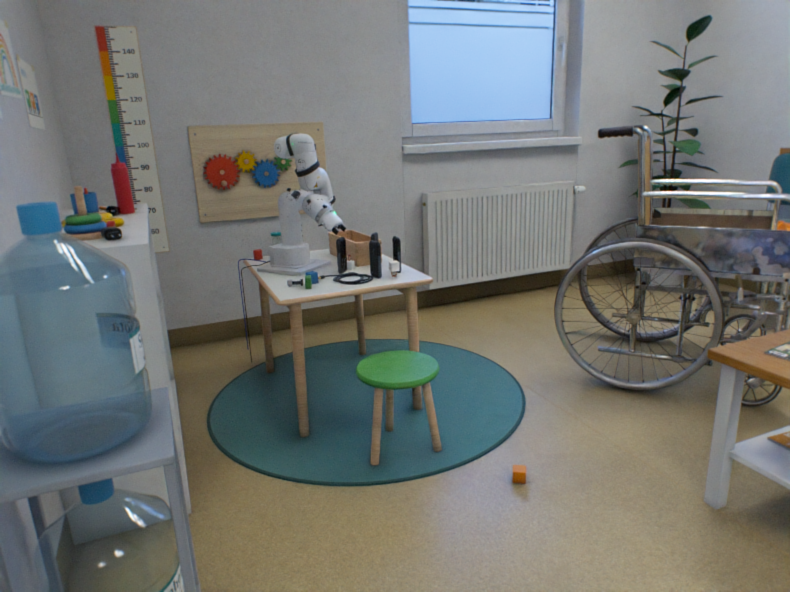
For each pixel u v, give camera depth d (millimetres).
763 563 1364
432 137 3332
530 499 1630
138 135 2619
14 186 1485
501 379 2395
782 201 3073
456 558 1418
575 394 2250
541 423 2042
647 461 1790
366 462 1833
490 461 1823
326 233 3087
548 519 1545
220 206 2823
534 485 1693
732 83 3412
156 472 1557
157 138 2658
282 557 1444
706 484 1573
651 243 2074
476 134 3438
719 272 2057
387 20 2939
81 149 2550
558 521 1536
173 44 2591
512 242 3454
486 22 3293
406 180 3194
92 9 2442
